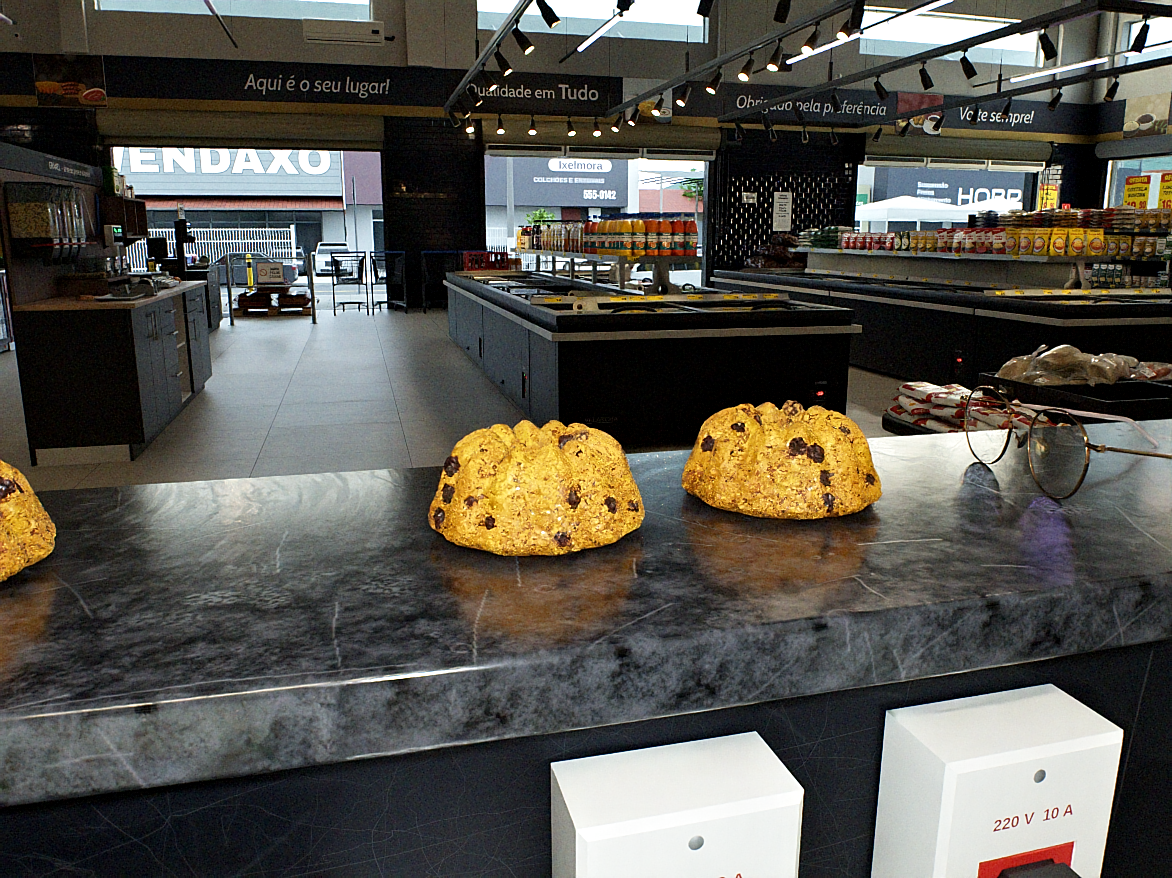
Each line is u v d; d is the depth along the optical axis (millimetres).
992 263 7908
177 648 282
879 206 23855
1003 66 17723
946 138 17386
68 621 301
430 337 11189
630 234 5993
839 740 358
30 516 347
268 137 14273
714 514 422
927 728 346
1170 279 9089
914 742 341
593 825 289
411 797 314
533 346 5750
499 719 281
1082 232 7036
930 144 17227
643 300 5981
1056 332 6069
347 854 312
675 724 336
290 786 301
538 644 287
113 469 4853
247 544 379
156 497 446
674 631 297
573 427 411
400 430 5848
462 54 15011
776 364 5426
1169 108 16629
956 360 7142
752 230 17050
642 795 304
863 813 370
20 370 4790
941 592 329
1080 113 18367
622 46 15680
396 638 291
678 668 294
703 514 422
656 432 5313
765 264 15018
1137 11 5602
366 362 8980
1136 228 9525
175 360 5996
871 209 23252
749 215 16969
